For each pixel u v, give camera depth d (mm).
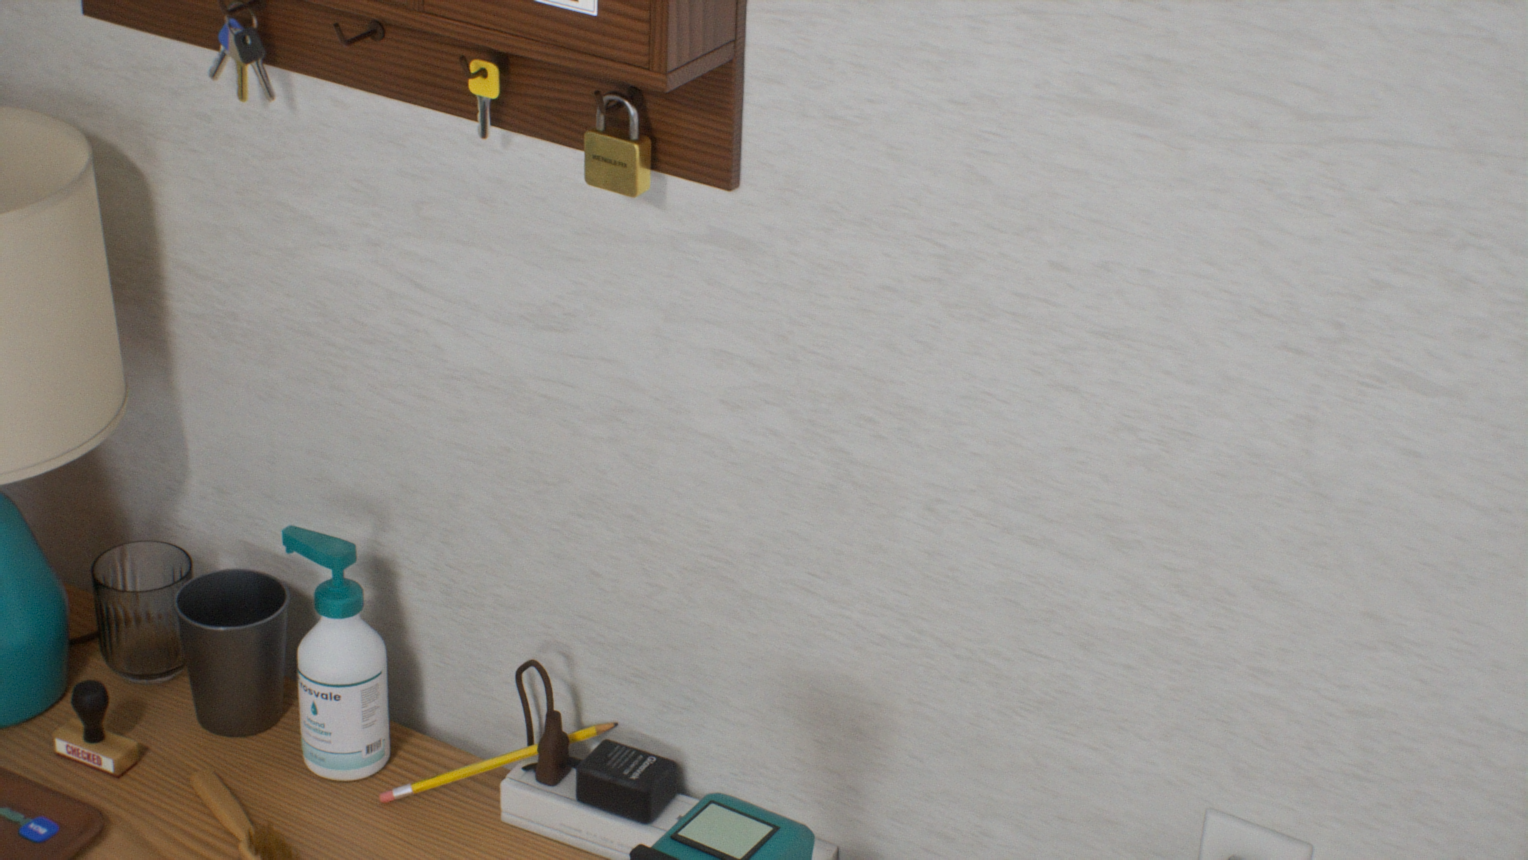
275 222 1845
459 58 1682
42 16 1893
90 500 2077
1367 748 1534
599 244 1696
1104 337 1522
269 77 1795
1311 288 1439
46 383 1763
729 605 1757
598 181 1627
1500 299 1382
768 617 1743
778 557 1718
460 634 1907
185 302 1927
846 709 1738
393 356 1834
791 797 1795
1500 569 1443
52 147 1861
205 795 1848
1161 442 1529
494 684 1908
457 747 1956
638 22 1505
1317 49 1382
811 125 1573
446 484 1855
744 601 1748
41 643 1907
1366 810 1551
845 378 1633
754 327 1655
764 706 1775
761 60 1574
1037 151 1498
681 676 1806
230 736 1926
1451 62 1345
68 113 1917
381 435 1871
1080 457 1563
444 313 1792
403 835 1833
